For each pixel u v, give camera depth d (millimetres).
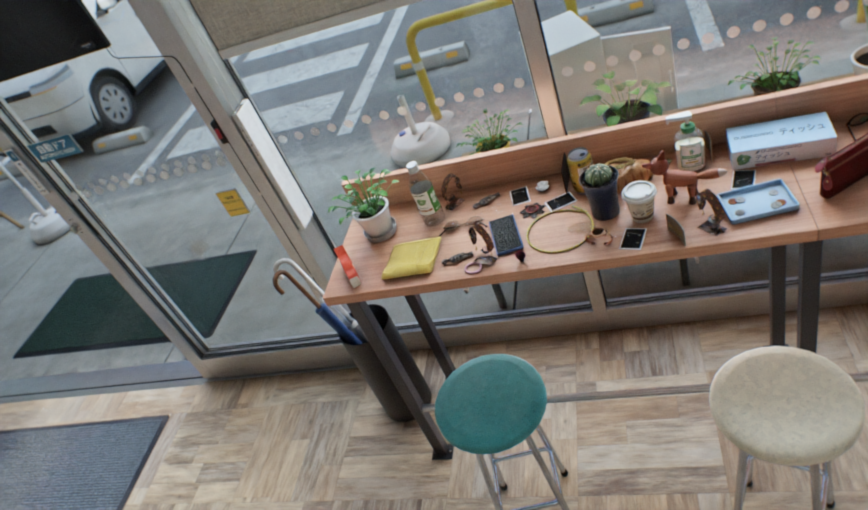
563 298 2771
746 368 1533
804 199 1503
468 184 1980
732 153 1626
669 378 2310
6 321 4304
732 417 1456
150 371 3362
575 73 3254
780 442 1378
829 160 1412
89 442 3104
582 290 2768
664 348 2411
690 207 1610
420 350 2827
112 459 2957
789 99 1642
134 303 3915
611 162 1761
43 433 3274
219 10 1846
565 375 2471
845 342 2185
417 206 2024
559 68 3223
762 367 1521
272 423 2799
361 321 1928
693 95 3572
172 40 1860
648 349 2431
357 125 4740
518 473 2232
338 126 4837
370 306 2421
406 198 2055
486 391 1740
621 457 2150
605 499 2063
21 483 3047
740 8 4121
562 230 1708
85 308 4066
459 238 1831
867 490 1830
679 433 2144
